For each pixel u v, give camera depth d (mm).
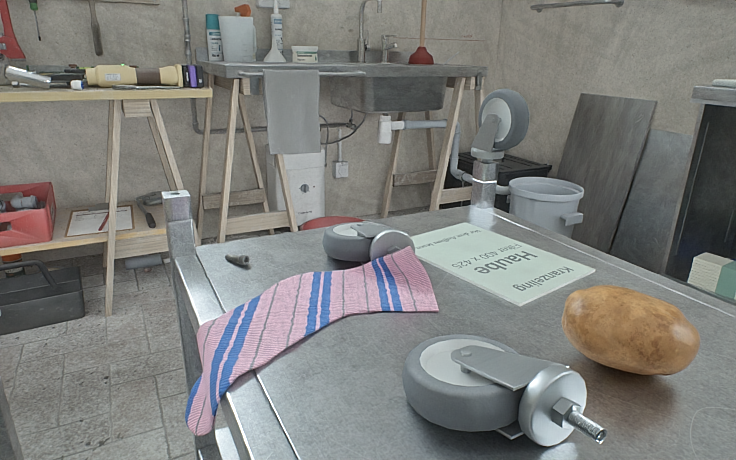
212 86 2245
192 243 624
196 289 538
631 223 2325
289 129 1865
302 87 1848
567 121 2684
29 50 1993
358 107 2197
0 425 678
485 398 324
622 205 2350
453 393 327
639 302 399
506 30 2983
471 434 343
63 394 1409
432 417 337
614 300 401
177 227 609
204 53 2271
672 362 376
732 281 1678
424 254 634
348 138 2779
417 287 539
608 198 2405
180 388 1445
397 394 381
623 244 2354
